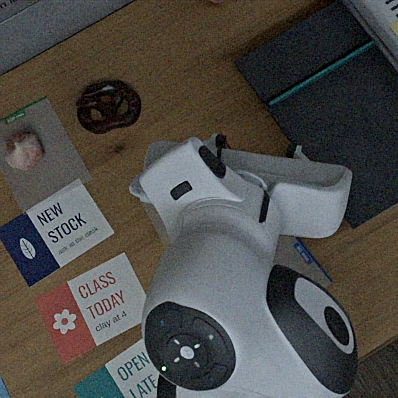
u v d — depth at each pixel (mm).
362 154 1032
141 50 1154
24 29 1093
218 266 541
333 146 1038
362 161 1029
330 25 1093
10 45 1107
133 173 1095
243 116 1109
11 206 1093
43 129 1126
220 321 510
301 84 1056
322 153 1036
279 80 1073
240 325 519
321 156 1035
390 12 1033
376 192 1014
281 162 726
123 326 1029
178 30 1159
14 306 1049
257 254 584
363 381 1851
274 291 560
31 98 1142
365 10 1057
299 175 707
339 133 1043
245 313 529
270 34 1146
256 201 626
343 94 1060
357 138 1039
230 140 1100
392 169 1022
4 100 1144
